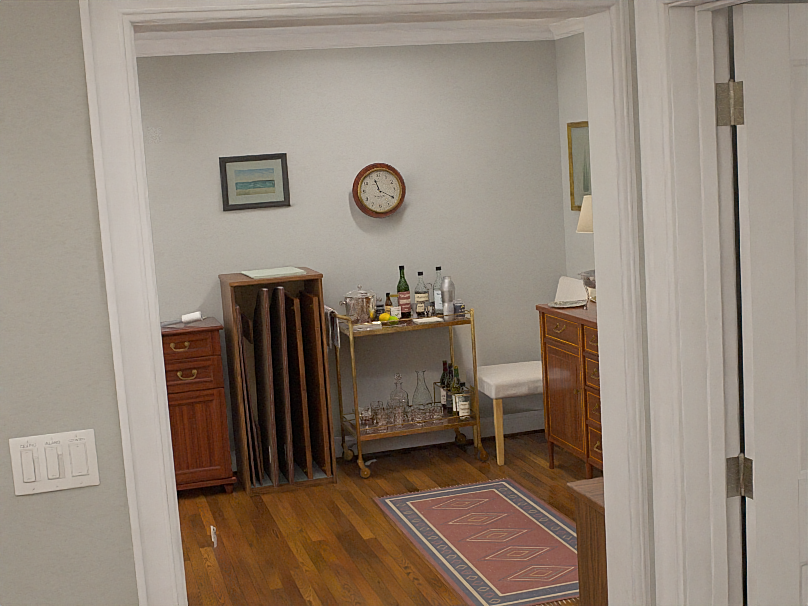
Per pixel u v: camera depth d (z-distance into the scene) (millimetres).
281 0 2210
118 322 2181
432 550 5030
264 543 5280
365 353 6636
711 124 2292
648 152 2356
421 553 5016
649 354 2424
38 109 2122
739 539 2433
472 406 6700
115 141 2153
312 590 4666
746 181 2297
